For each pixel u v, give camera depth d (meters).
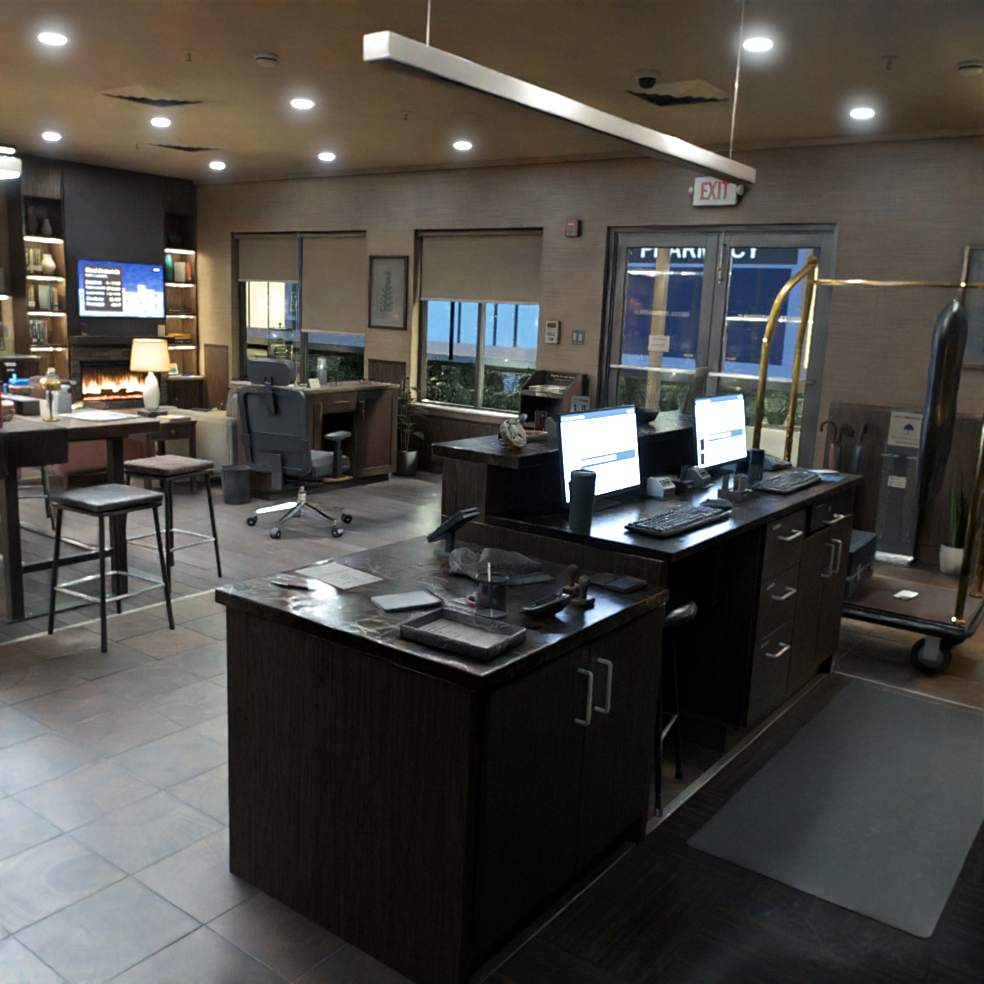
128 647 4.172
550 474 3.253
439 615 2.262
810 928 2.448
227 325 10.300
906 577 5.894
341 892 2.302
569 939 2.364
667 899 2.543
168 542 4.913
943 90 4.928
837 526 3.885
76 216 9.289
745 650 3.307
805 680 4.101
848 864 2.735
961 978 2.285
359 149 7.694
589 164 7.425
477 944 2.109
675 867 2.692
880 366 6.327
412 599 2.385
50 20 4.367
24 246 8.929
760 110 5.594
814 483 3.815
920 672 4.290
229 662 2.451
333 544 6.076
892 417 6.241
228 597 2.409
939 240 6.015
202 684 3.808
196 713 3.543
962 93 4.973
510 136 6.808
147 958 2.233
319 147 7.683
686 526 2.865
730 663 3.348
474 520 3.007
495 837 2.093
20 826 2.751
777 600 3.410
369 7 3.963
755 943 2.380
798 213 6.517
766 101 5.356
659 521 2.885
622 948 2.339
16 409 4.627
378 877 2.215
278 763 2.384
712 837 2.845
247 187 9.819
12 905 2.399
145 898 2.450
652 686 2.646
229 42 4.610
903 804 3.091
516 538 2.917
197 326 10.594
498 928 2.164
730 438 3.977
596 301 7.547
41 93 6.026
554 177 7.627
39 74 5.489
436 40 4.414
